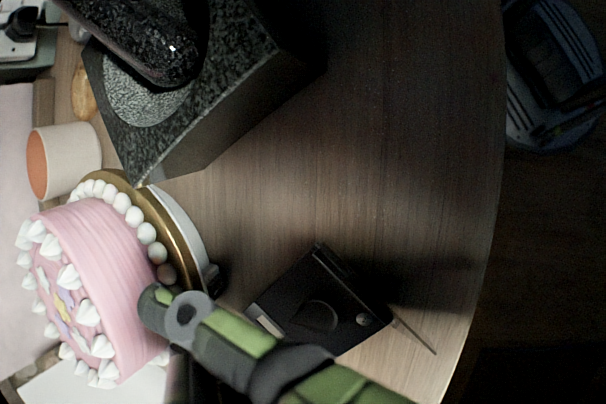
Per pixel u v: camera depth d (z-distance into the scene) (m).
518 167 0.929
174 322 0.081
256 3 0.158
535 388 1.017
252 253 0.264
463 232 0.202
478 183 0.192
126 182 0.228
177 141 0.172
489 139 0.183
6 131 0.287
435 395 0.235
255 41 0.142
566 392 0.949
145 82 0.207
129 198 0.227
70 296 0.181
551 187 0.892
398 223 0.217
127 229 0.217
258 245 0.260
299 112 0.224
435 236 0.210
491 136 0.182
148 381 0.340
